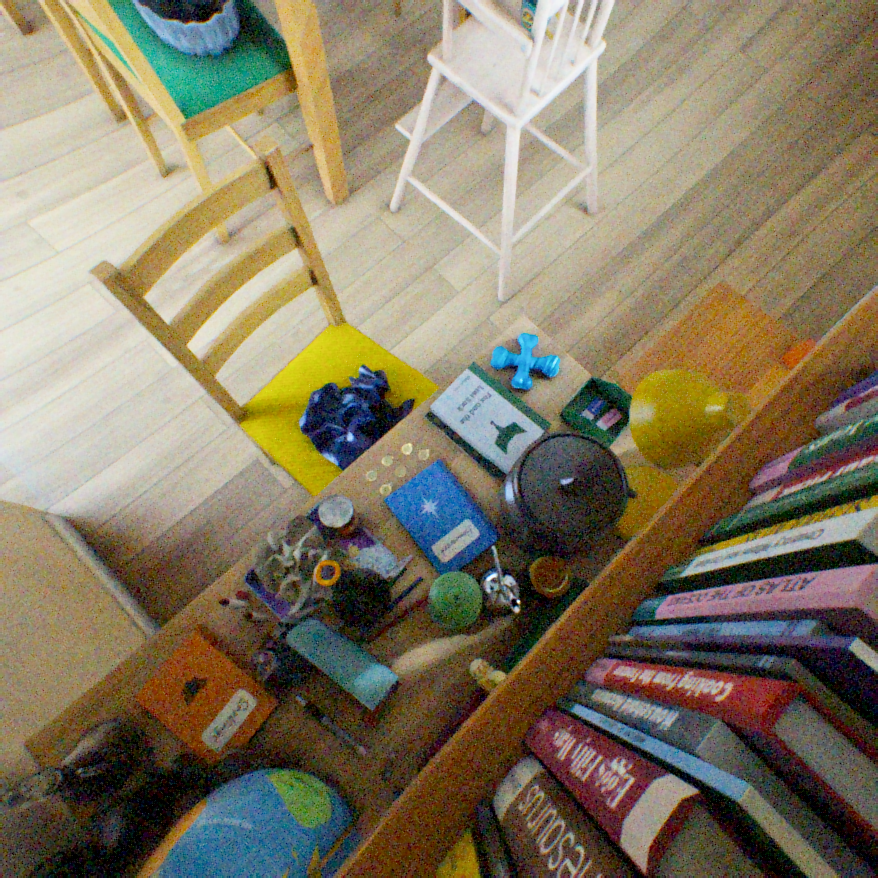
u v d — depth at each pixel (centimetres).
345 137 219.2
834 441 36.0
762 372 162.9
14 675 104.8
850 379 47.7
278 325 194.0
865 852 20.0
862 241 214.1
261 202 208.6
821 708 19.3
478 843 35.2
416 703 92.6
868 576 20.5
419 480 102.4
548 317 199.9
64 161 208.5
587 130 180.9
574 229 211.5
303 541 97.3
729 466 44.9
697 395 68.9
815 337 201.8
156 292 195.6
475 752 38.0
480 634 96.2
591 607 41.1
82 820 87.0
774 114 230.1
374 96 225.6
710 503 43.9
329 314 141.0
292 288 126.9
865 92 232.5
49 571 141.9
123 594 161.2
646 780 20.8
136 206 205.2
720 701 21.9
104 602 151.9
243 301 196.2
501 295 198.1
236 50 168.3
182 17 165.6
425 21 237.5
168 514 173.1
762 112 230.3
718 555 35.1
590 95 170.4
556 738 32.3
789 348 165.6
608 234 211.5
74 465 176.4
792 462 39.7
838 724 19.2
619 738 26.2
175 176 209.9
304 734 90.6
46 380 184.2
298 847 61.7
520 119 150.6
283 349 191.4
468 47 156.7
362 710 92.0
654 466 106.8
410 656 94.7
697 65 236.2
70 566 152.8
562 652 40.1
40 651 114.7
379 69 229.6
